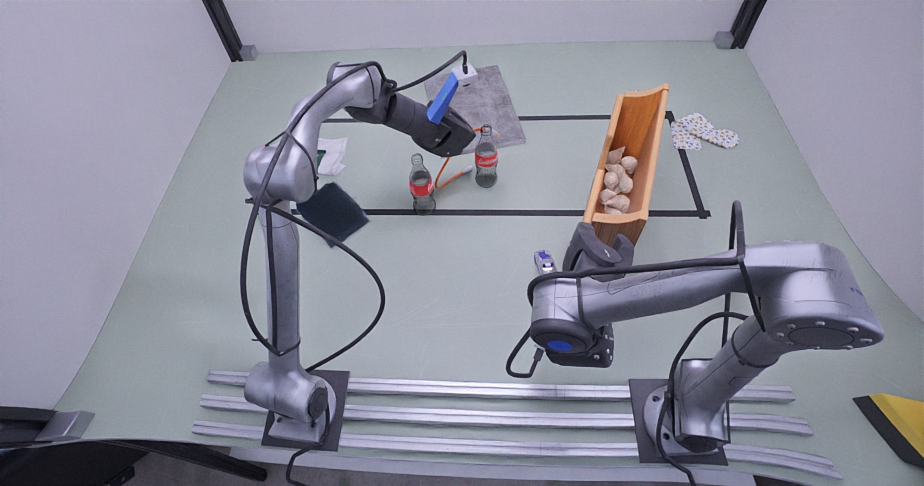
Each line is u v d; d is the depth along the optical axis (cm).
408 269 98.0
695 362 66.8
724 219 99.2
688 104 120.8
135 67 105.0
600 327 50.7
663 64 131.0
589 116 120.8
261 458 139.7
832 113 98.5
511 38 140.1
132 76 104.1
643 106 95.6
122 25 100.6
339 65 73.7
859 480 71.3
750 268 38.4
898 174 85.6
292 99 134.2
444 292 94.2
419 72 137.1
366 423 80.4
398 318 91.6
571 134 117.5
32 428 80.3
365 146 120.7
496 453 74.3
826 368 79.5
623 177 100.2
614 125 92.4
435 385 81.6
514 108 122.4
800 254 37.8
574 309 47.9
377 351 88.0
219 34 139.4
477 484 151.5
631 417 75.7
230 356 89.4
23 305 80.0
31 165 80.7
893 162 86.4
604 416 76.2
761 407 76.5
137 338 92.9
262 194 54.1
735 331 49.3
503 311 90.8
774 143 110.8
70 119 87.8
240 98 136.4
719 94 122.2
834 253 37.8
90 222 92.4
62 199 86.1
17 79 79.4
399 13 135.6
